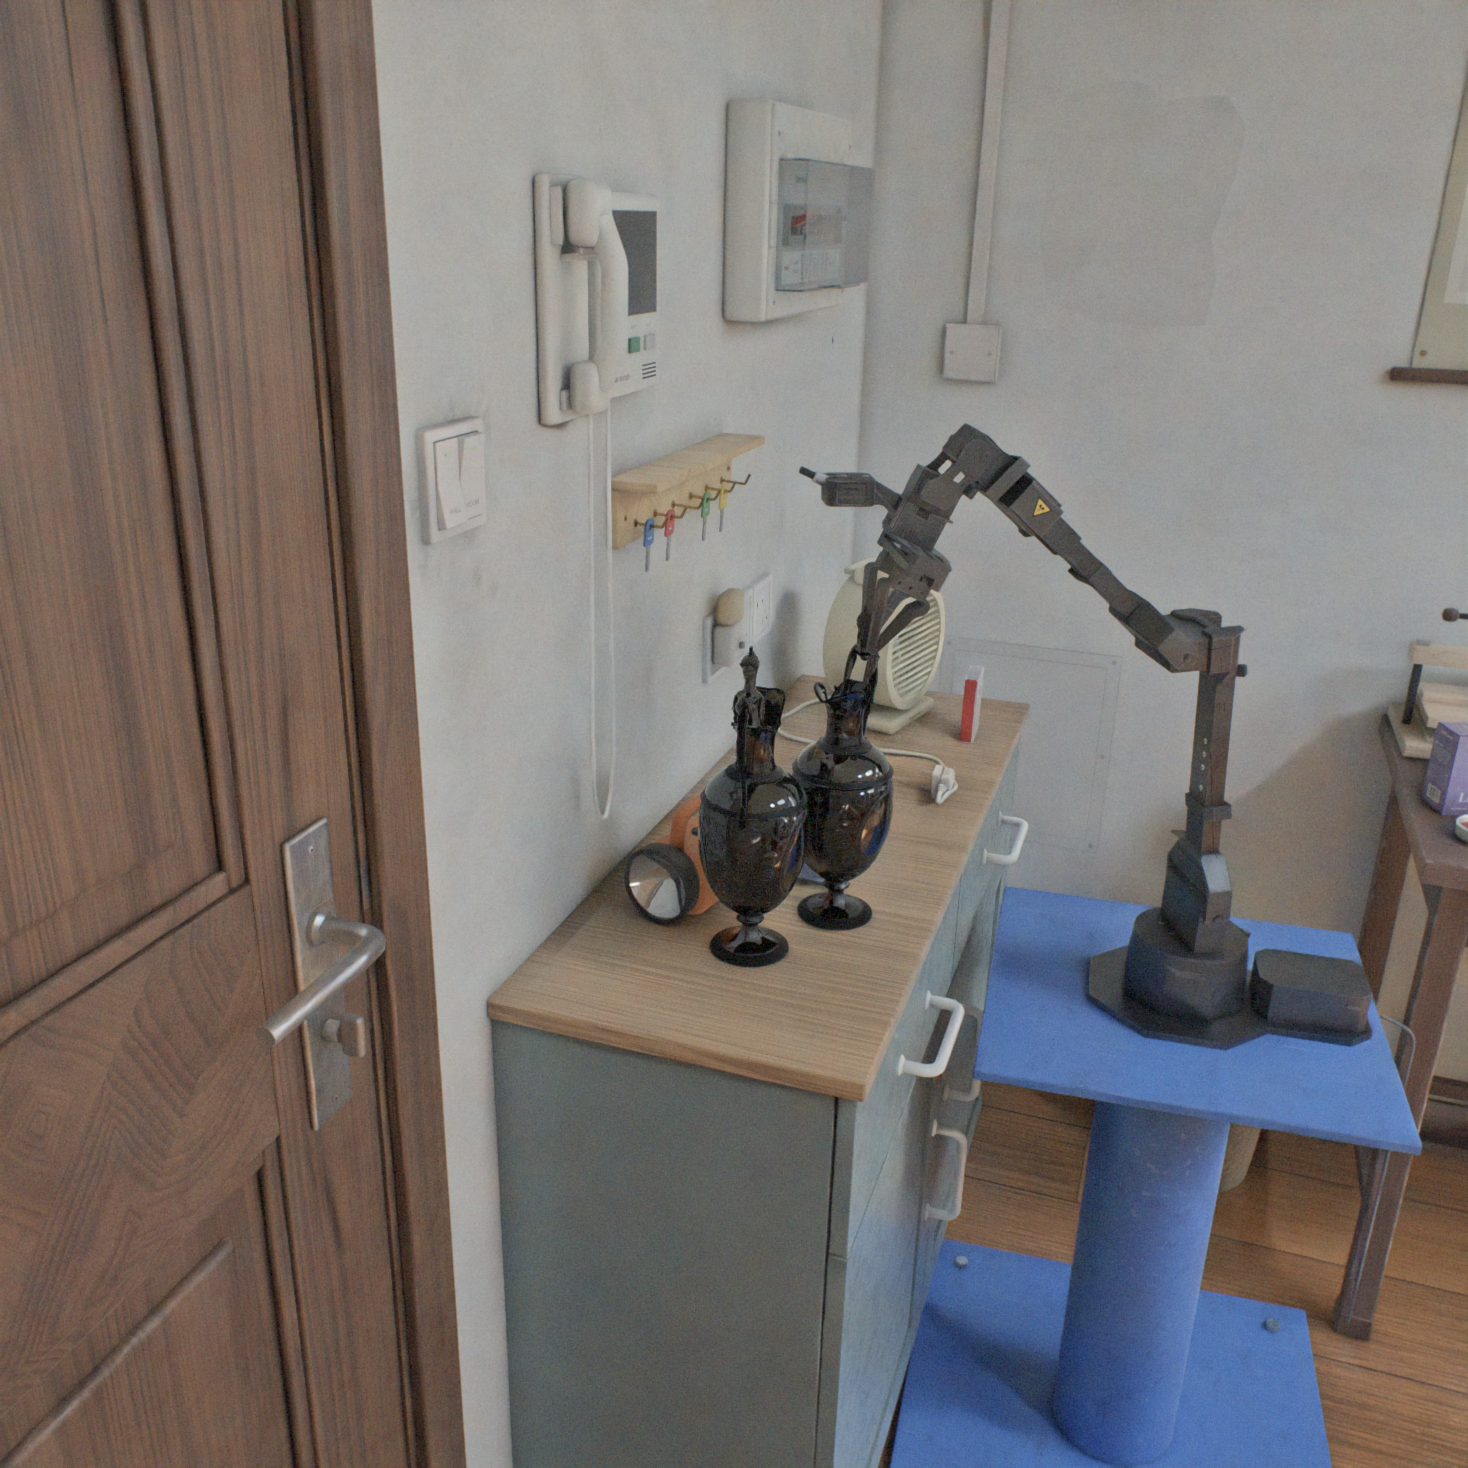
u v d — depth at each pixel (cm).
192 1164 87.2
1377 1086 139.3
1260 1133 235.8
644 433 140.7
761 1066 116.1
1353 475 204.8
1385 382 199.2
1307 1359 187.4
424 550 103.4
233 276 79.4
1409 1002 177.1
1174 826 232.1
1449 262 191.4
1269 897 230.8
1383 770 217.6
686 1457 136.2
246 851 88.2
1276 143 193.8
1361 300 196.8
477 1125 125.9
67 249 68.3
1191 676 222.7
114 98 70.8
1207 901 144.7
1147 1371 165.0
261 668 86.8
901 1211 154.0
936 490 126.9
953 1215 170.4
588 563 132.0
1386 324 196.7
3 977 71.9
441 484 102.4
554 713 129.4
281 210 82.6
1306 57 189.1
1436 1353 190.5
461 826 115.0
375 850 100.9
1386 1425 178.9
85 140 69.4
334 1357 107.3
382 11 89.3
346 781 97.7
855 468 228.5
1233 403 207.0
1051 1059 142.4
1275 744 221.9
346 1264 107.1
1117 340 209.4
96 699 74.4
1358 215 193.4
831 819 131.4
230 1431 95.9
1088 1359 168.0
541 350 115.5
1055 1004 152.4
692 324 149.2
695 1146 122.5
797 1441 130.4
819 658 223.2
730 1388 131.0
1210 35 192.0
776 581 193.6
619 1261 130.3
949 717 196.5
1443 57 184.0
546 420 117.6
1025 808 239.6
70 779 73.4
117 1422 84.3
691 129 141.3
